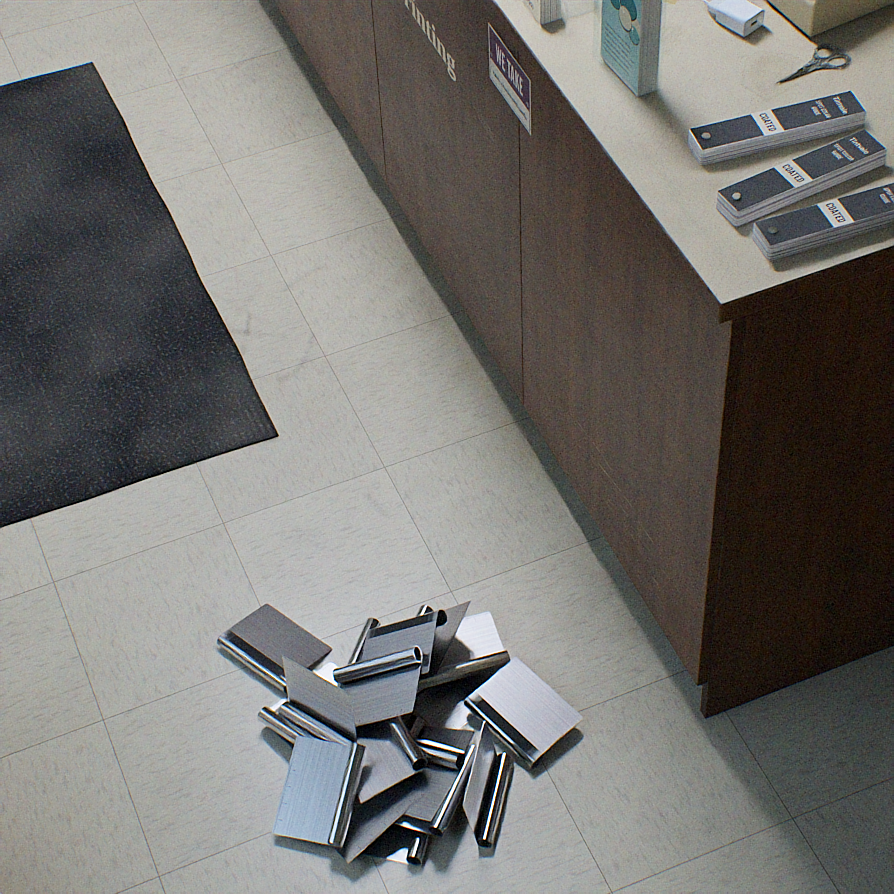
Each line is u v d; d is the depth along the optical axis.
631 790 3.037
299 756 3.032
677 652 3.075
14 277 3.852
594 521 3.395
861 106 2.596
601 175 2.711
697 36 2.751
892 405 2.716
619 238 2.723
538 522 3.398
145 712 3.167
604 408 3.024
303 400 3.612
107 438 3.559
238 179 4.033
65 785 3.082
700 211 2.510
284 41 4.336
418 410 3.585
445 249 3.595
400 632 3.158
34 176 4.052
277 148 4.094
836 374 2.612
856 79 2.673
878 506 2.884
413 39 3.357
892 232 2.470
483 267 3.400
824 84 2.669
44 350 3.715
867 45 2.721
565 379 3.164
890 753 3.066
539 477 3.466
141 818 3.037
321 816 2.989
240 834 3.012
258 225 3.937
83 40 4.362
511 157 3.059
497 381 3.626
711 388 2.580
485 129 3.138
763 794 3.025
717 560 2.813
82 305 3.793
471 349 3.684
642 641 3.223
